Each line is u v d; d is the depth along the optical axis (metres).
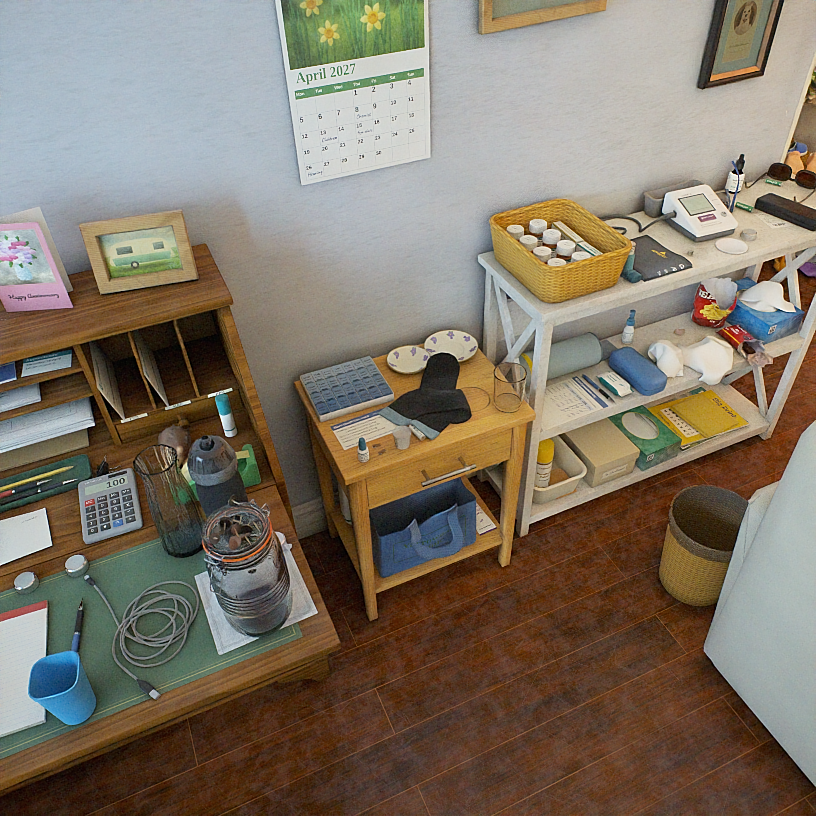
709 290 2.172
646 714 1.735
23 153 1.265
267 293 1.636
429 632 1.922
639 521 2.175
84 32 1.195
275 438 1.912
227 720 1.763
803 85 1.926
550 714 1.743
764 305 2.134
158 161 1.366
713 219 1.788
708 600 1.923
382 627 1.938
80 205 1.356
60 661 0.994
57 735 1.002
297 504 2.101
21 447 1.438
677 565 1.885
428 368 1.778
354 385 1.734
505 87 1.570
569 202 1.761
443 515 1.856
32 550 1.242
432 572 2.065
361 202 1.594
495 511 2.226
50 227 1.358
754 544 1.471
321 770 1.666
